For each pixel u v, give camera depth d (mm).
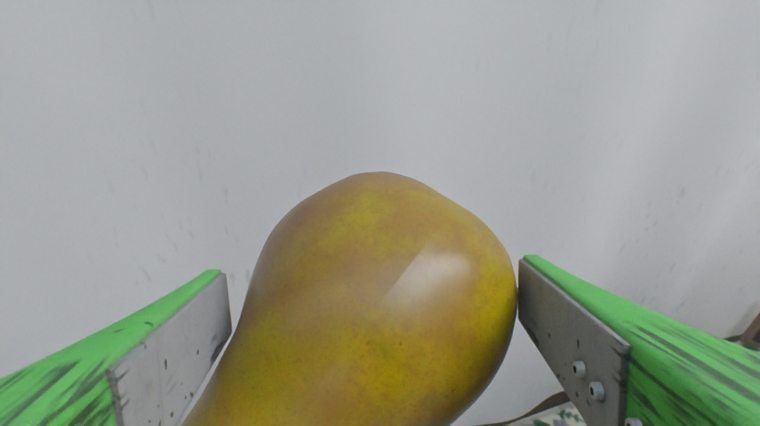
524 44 203
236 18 161
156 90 169
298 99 183
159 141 181
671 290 366
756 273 415
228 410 96
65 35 150
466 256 98
